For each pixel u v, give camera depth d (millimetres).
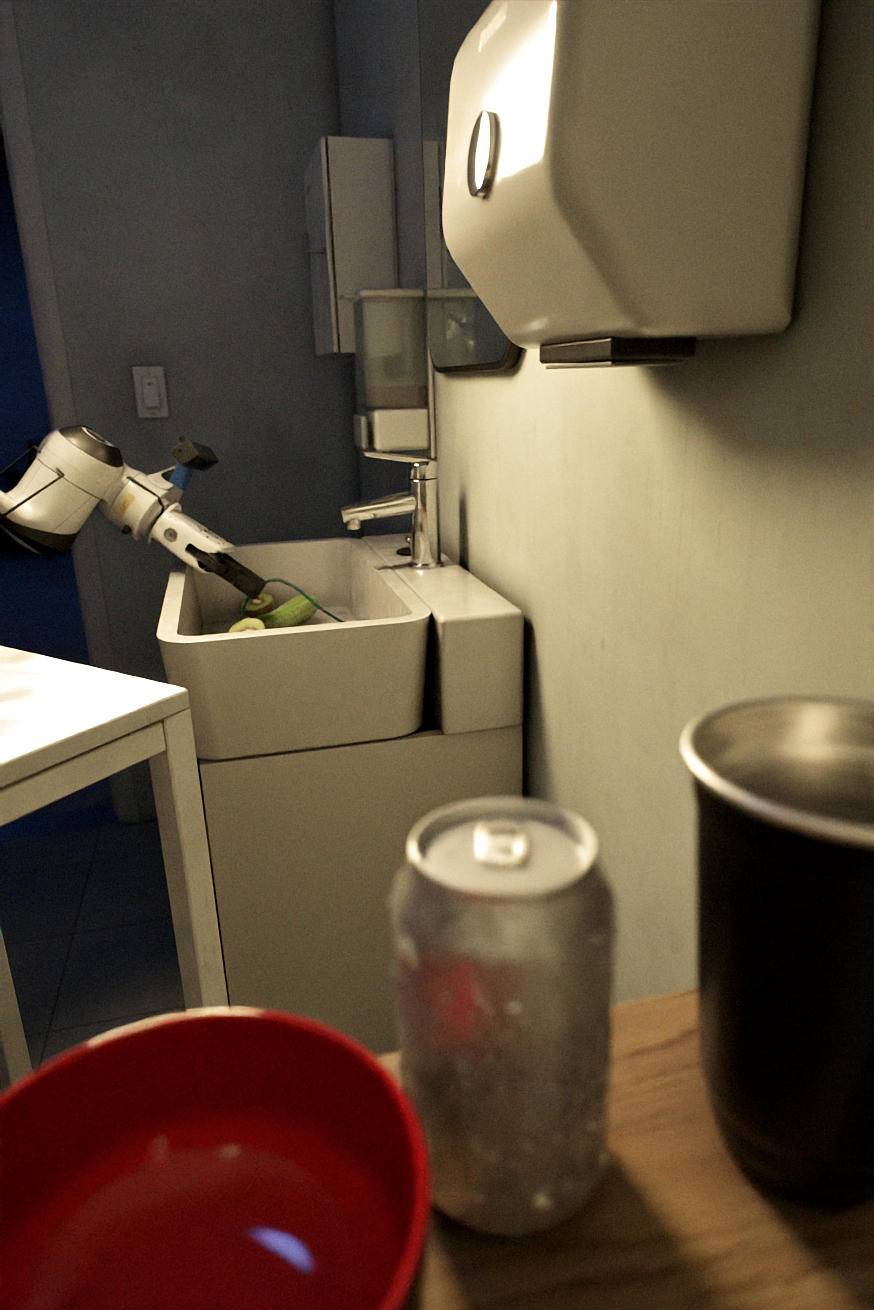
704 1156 286
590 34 421
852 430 467
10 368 5948
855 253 452
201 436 2039
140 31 1774
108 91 1791
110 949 1769
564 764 952
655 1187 275
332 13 1851
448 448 1295
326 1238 249
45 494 1126
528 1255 255
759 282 479
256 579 1276
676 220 457
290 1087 267
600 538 798
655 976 781
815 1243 256
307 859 1037
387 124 1465
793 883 222
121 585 2095
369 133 1617
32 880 2026
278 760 989
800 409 507
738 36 437
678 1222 264
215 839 998
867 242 443
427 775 1044
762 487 550
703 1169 281
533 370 920
